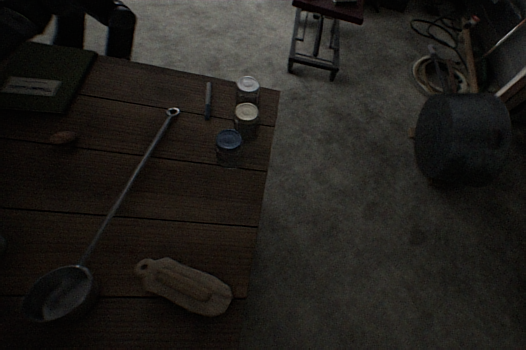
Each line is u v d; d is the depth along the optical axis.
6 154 0.576
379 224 1.683
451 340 1.457
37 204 0.548
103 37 1.789
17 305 0.467
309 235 1.521
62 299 0.483
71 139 0.600
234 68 1.984
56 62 0.698
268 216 1.508
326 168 1.778
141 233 0.575
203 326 0.527
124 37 1.138
